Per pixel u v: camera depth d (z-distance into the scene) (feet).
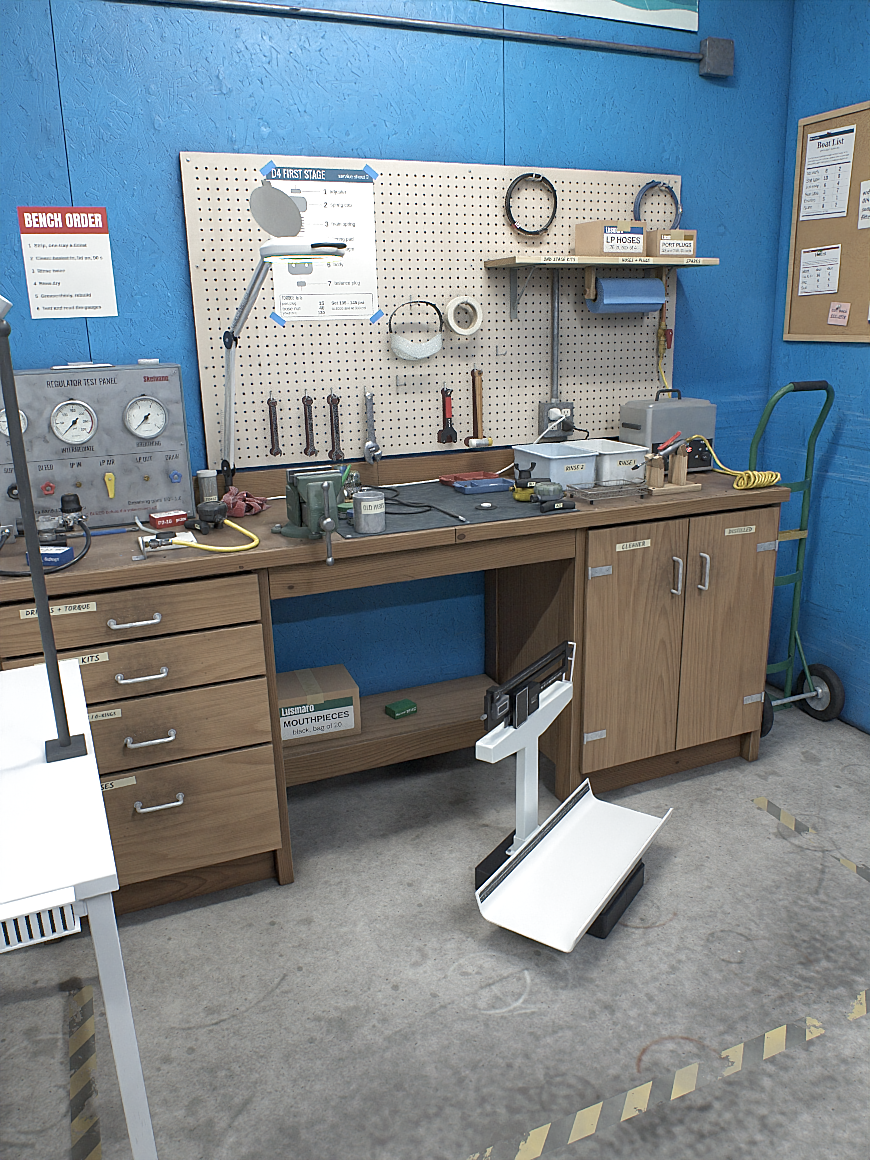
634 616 7.920
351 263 7.972
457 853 7.681
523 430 9.106
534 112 8.365
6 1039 5.700
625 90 8.669
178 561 6.166
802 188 9.394
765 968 6.201
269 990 6.121
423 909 6.952
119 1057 3.668
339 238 7.872
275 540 6.683
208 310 7.681
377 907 6.988
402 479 8.726
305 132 7.610
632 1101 5.159
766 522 8.255
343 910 6.960
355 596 8.940
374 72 7.702
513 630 9.016
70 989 6.147
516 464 7.791
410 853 7.697
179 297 7.560
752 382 10.220
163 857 6.726
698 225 9.395
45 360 7.274
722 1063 5.407
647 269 9.174
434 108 7.988
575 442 9.142
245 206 7.497
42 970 6.336
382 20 7.547
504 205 8.400
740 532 8.158
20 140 6.792
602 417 9.439
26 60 6.666
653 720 8.335
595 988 6.070
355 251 7.958
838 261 9.081
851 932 6.532
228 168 7.365
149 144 7.160
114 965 3.552
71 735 4.593
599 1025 5.743
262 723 6.764
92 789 4.047
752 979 6.101
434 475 8.850
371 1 7.535
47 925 3.249
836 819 8.021
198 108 7.231
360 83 7.680
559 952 6.433
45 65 6.724
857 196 8.753
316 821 8.227
